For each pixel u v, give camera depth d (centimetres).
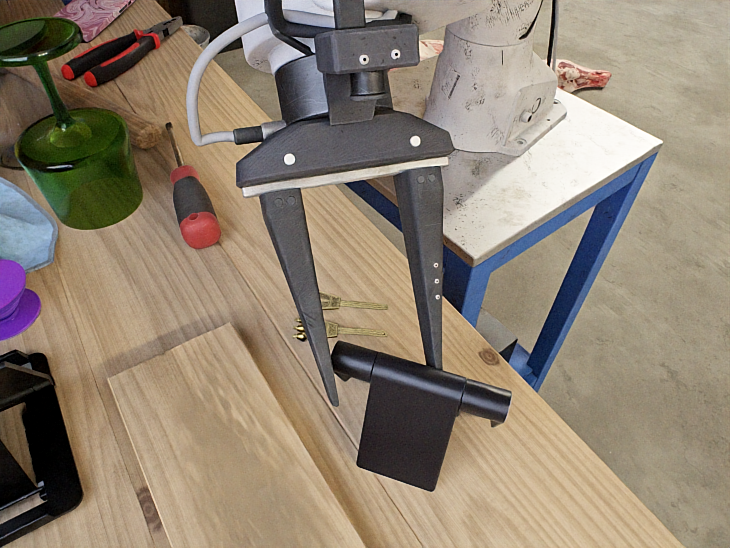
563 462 33.8
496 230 61.5
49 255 44.5
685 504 119.4
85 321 40.7
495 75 65.4
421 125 28.2
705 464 125.8
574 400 137.3
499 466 33.6
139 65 69.0
